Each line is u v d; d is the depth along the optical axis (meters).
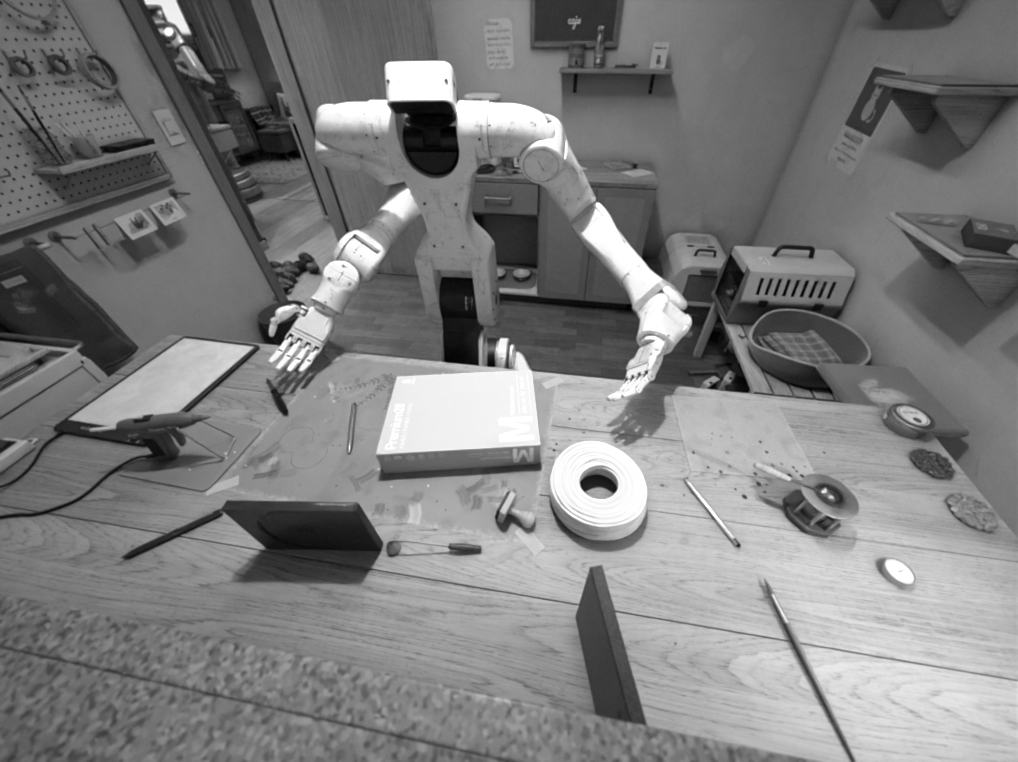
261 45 5.376
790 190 2.055
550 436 0.776
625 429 0.789
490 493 0.679
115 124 1.295
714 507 0.659
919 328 1.201
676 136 2.127
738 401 0.847
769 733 0.446
